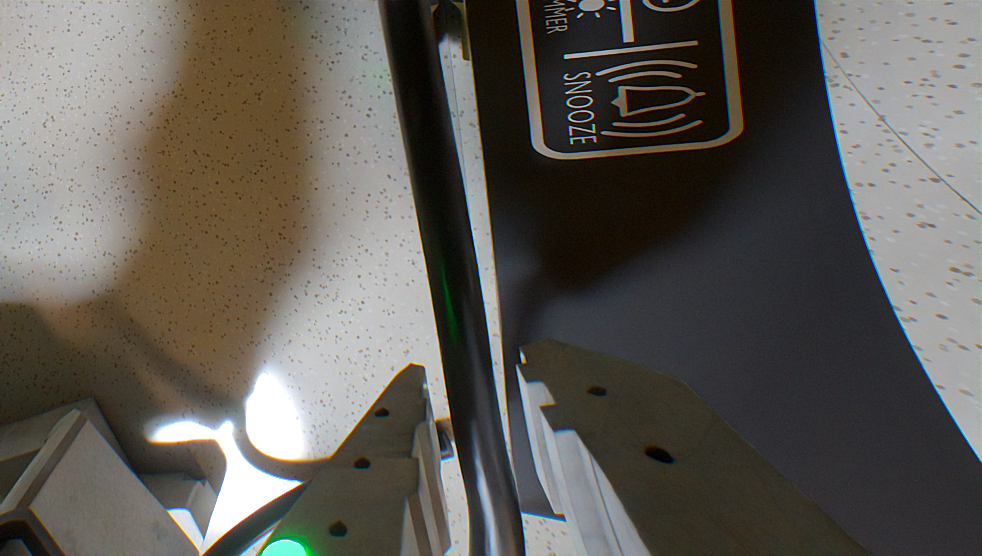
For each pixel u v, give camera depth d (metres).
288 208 0.187
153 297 0.201
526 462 0.108
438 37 0.173
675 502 0.064
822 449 0.098
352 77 0.180
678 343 0.101
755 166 0.096
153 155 0.197
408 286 0.180
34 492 0.146
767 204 0.096
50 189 0.207
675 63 0.098
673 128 0.098
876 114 0.150
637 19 0.099
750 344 0.098
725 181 0.097
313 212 0.186
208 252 0.195
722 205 0.097
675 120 0.098
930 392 0.095
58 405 0.213
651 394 0.077
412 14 0.082
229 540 0.181
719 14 0.095
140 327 0.203
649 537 0.061
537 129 0.104
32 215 0.209
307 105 0.183
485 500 0.081
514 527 0.081
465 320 0.079
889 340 0.095
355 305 0.185
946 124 0.148
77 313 0.208
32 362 0.214
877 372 0.096
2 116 0.209
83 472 0.158
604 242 0.102
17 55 0.206
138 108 0.197
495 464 0.080
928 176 0.150
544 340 0.092
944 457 0.096
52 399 0.213
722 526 0.062
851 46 0.150
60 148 0.205
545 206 0.104
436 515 0.082
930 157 0.149
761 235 0.097
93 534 0.148
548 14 0.102
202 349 0.198
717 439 0.070
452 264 0.079
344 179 0.182
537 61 0.103
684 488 0.065
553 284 0.105
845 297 0.095
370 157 0.180
